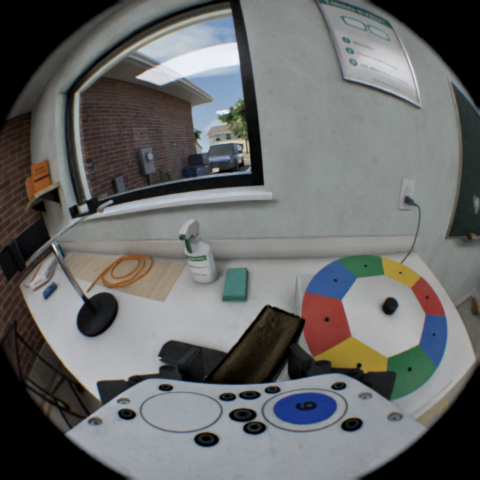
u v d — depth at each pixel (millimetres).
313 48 250
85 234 752
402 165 380
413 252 501
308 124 397
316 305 278
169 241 641
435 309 169
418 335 150
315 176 471
